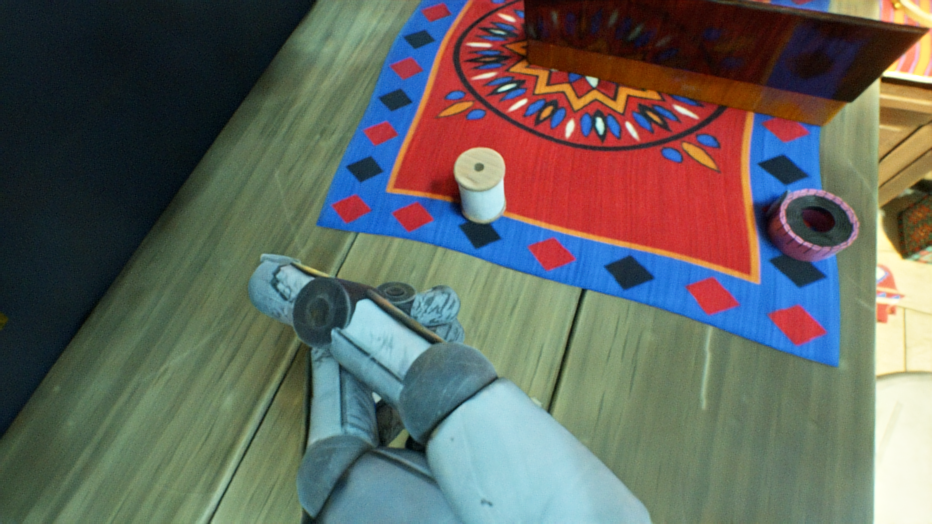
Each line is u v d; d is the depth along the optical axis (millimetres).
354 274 301
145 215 337
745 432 234
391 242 308
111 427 275
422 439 86
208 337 294
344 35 408
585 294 277
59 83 262
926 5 836
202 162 361
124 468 264
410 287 148
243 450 262
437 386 84
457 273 292
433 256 300
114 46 284
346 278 300
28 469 270
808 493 219
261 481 252
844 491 218
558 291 279
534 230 297
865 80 261
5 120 244
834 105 288
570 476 72
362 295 104
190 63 337
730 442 232
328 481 83
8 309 270
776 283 263
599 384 252
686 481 227
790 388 240
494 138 335
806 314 254
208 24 342
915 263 1100
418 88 366
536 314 274
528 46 348
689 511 222
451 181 323
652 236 286
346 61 392
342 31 410
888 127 936
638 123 325
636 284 273
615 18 290
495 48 376
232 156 360
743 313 258
